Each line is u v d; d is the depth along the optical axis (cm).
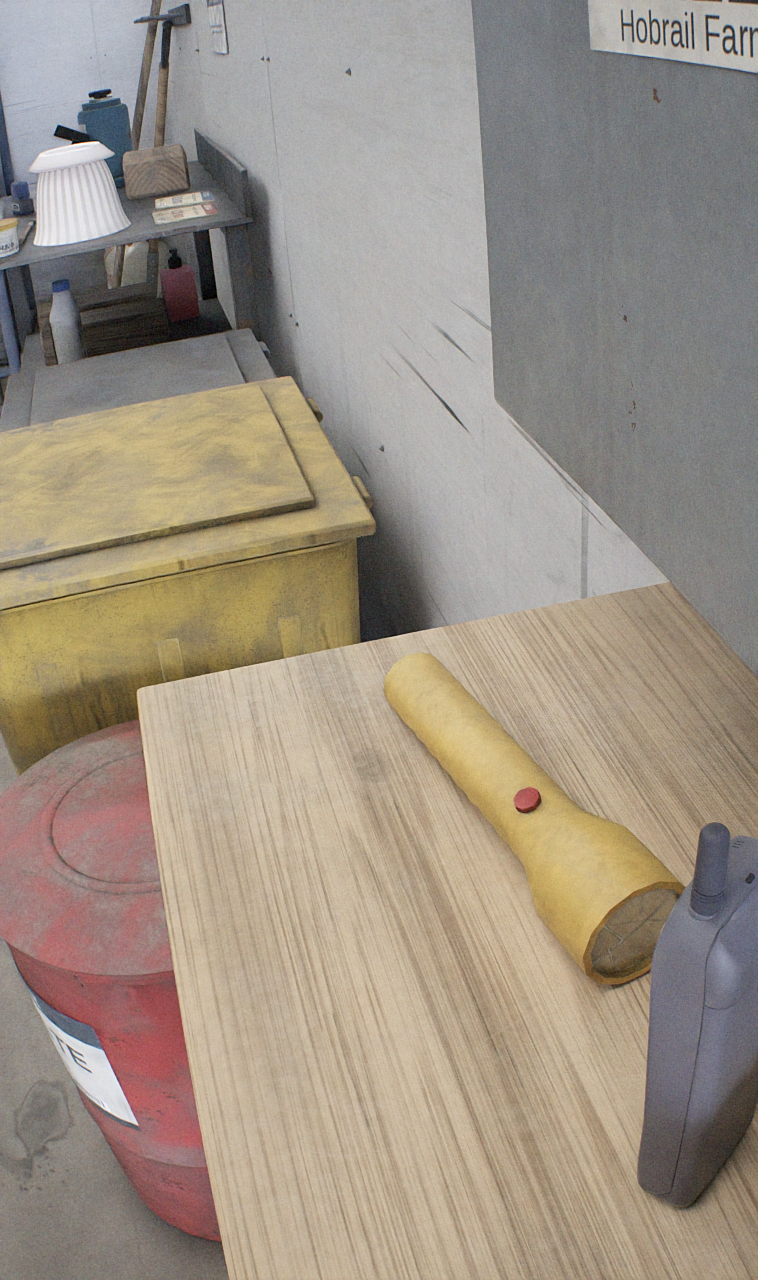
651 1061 25.4
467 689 50.7
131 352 186.0
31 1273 113.4
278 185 171.7
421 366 107.5
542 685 50.5
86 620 113.2
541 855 36.9
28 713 118.0
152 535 114.2
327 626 121.1
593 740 46.9
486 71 37.8
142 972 85.4
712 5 22.2
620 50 27.3
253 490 118.9
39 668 114.8
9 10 379.2
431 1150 31.3
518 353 42.5
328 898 40.6
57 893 90.8
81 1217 120.2
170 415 140.7
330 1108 32.9
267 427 133.8
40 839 96.4
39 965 89.0
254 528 114.1
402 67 89.4
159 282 384.4
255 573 115.1
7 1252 115.7
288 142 154.1
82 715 119.9
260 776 46.8
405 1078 33.7
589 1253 27.8
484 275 82.3
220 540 112.5
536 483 81.7
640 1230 28.2
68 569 110.5
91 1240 117.5
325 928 39.4
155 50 405.1
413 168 94.0
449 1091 33.1
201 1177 106.5
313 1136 32.1
